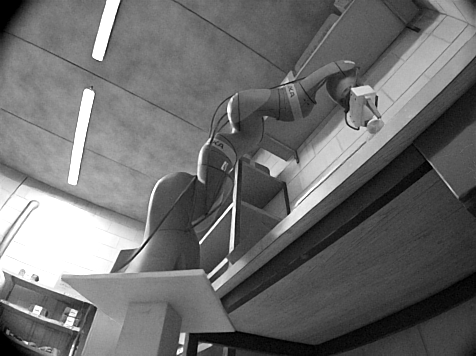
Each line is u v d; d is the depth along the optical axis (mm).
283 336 980
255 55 2283
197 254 681
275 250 567
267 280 569
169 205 718
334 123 1800
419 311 768
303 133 2003
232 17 2071
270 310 796
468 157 281
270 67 2354
